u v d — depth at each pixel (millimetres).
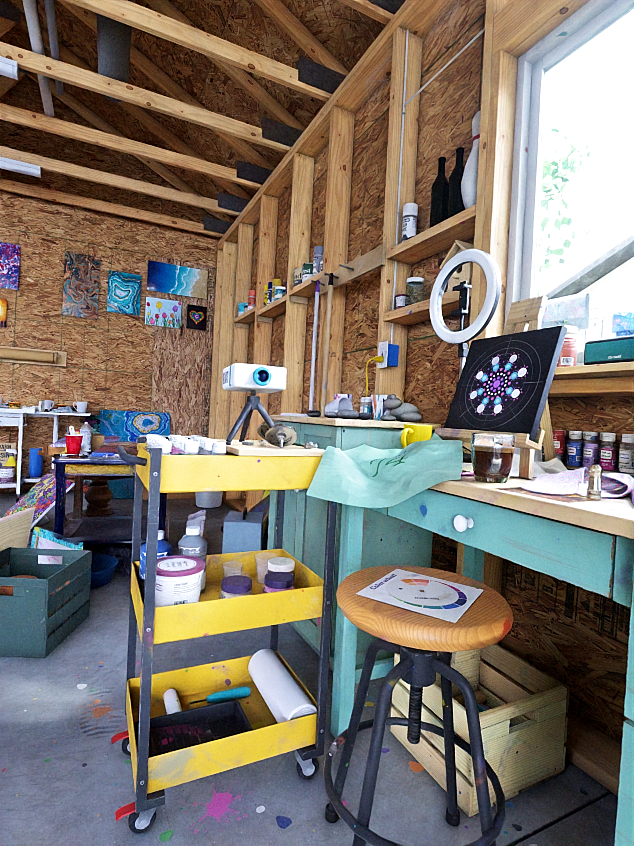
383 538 1586
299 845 913
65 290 4351
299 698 1082
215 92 3313
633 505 634
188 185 4641
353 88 2431
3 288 4148
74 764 1089
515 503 710
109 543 2528
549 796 1065
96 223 4465
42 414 4036
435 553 1879
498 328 1523
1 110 2935
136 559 1157
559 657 1370
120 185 3812
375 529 1570
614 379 1120
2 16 3409
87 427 2853
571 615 1341
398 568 973
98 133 3187
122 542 2548
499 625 730
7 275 4142
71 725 1222
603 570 608
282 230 3617
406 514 992
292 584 1057
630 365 992
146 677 876
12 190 3983
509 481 874
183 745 1013
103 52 2498
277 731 1017
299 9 2473
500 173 1504
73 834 910
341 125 2598
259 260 3673
